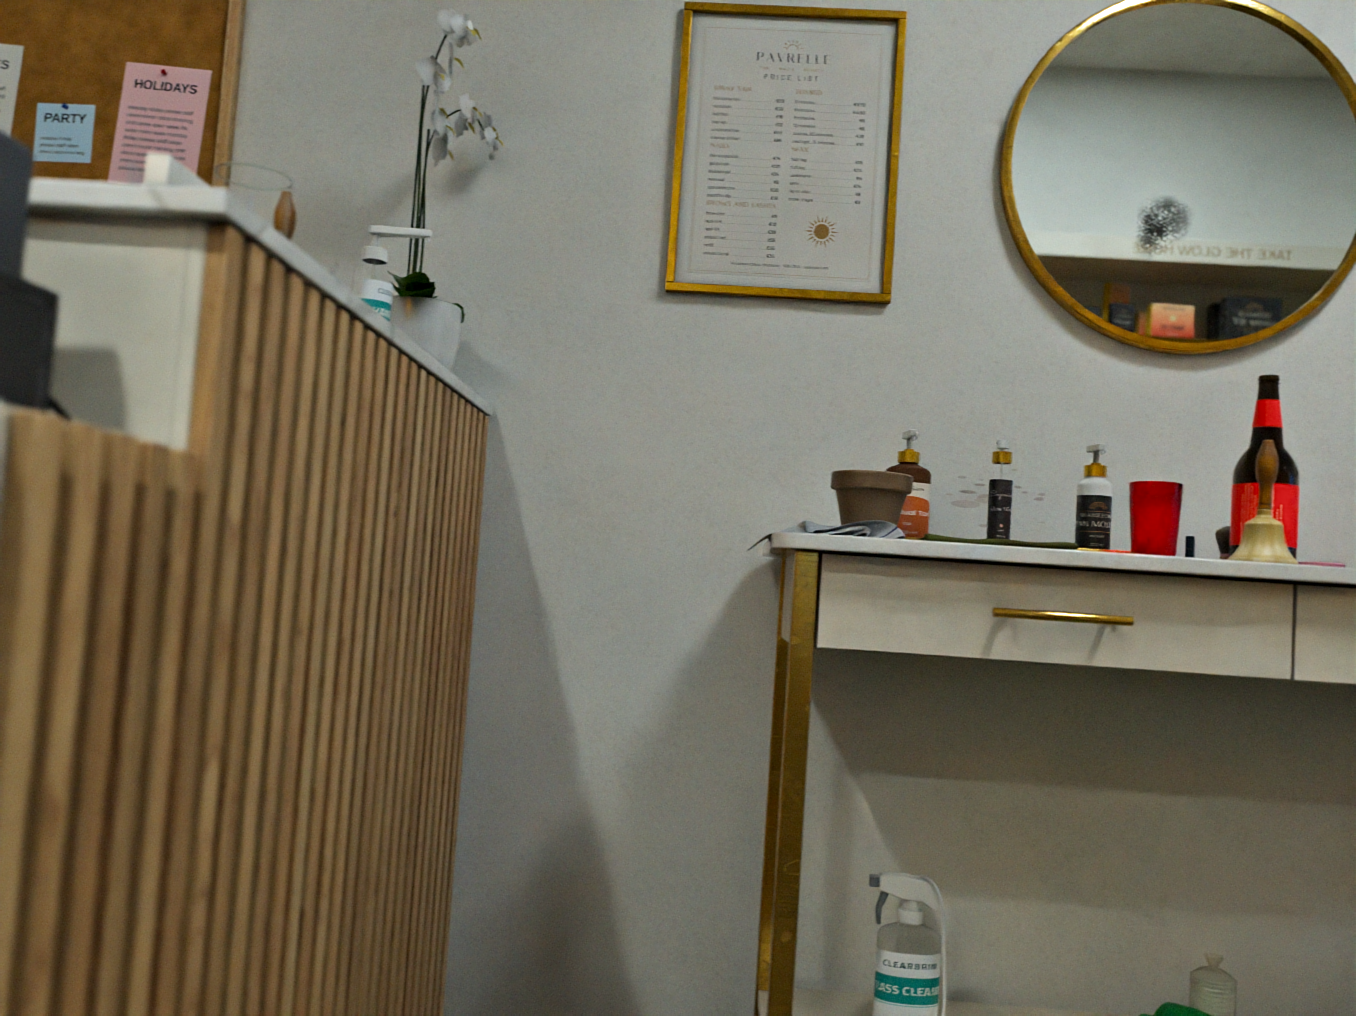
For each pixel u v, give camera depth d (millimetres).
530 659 1926
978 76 1959
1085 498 1767
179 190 898
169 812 888
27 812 711
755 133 1961
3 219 800
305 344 1093
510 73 1992
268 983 1101
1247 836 1860
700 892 1890
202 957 970
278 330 1026
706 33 1976
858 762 1893
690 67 1973
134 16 2011
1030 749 1883
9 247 808
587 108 1983
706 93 1969
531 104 1987
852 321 1940
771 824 1821
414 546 1530
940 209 1947
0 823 668
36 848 709
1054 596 1484
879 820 1886
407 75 2000
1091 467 1775
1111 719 1881
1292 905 1851
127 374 911
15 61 2013
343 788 1290
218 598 943
